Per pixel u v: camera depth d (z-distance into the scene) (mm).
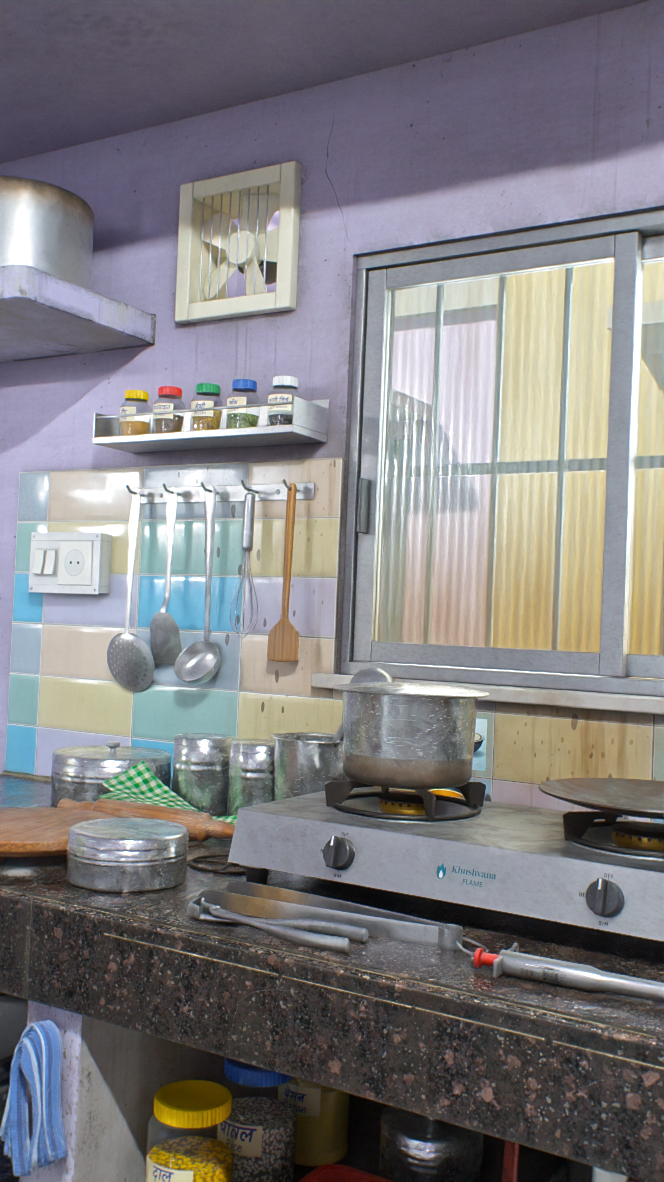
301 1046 1084
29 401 2247
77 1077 1259
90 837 1320
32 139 2194
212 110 2031
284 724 1885
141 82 1939
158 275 2087
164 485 1980
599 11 1663
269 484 1919
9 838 1413
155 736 2028
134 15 1726
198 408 1893
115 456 2122
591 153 1665
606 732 1602
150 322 2074
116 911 1233
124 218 2138
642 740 1576
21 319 1944
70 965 1242
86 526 2138
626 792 1354
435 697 1341
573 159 1679
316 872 1301
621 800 1319
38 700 2184
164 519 2043
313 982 1081
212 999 1141
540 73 1713
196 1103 1279
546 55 1709
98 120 2096
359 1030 1053
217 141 2029
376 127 1857
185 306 2023
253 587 1913
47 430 2218
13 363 2275
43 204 1928
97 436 2017
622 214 1646
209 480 1991
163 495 2039
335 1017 1067
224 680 1954
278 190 1972
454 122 1784
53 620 2172
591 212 1659
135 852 1313
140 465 2089
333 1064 1065
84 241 2001
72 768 1839
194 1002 1153
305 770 1652
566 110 1689
